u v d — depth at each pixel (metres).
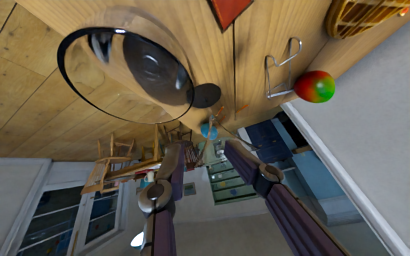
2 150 1.127
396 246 0.250
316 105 0.373
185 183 3.382
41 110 0.800
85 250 1.744
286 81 0.224
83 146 1.579
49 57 0.523
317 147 0.415
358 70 0.231
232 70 0.161
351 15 0.110
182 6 0.082
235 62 0.149
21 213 1.250
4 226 1.127
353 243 1.267
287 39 0.132
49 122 0.941
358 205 0.320
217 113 0.289
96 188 1.070
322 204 1.886
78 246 1.695
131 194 2.791
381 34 0.158
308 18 0.113
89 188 1.083
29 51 0.478
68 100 0.791
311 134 0.425
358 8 0.104
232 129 2.818
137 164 1.307
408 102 0.179
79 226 1.804
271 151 2.492
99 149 1.435
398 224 0.246
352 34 0.133
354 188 0.318
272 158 2.425
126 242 2.245
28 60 0.507
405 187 0.216
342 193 1.839
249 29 0.111
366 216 0.305
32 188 1.395
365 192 0.302
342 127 0.310
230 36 0.114
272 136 2.620
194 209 2.968
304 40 0.139
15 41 0.434
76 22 0.074
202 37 0.108
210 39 0.112
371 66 0.209
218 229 2.212
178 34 0.100
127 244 2.247
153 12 0.081
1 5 0.345
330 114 0.333
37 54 0.497
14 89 0.607
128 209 2.553
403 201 0.226
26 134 0.999
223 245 1.717
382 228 0.271
